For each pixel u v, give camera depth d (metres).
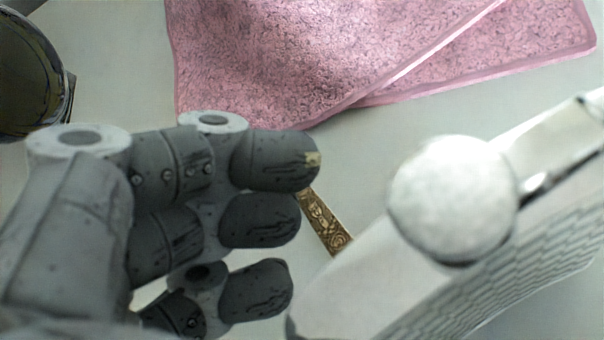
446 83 0.237
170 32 0.333
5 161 0.382
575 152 0.081
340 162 0.251
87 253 0.082
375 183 0.238
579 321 0.181
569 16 0.222
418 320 0.105
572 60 0.218
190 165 0.136
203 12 0.296
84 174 0.102
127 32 0.373
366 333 0.091
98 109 0.354
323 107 0.257
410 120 0.242
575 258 0.153
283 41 0.262
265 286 0.177
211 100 0.288
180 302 0.167
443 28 0.244
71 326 0.055
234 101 0.281
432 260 0.091
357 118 0.256
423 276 0.090
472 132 0.226
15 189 0.363
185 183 0.136
